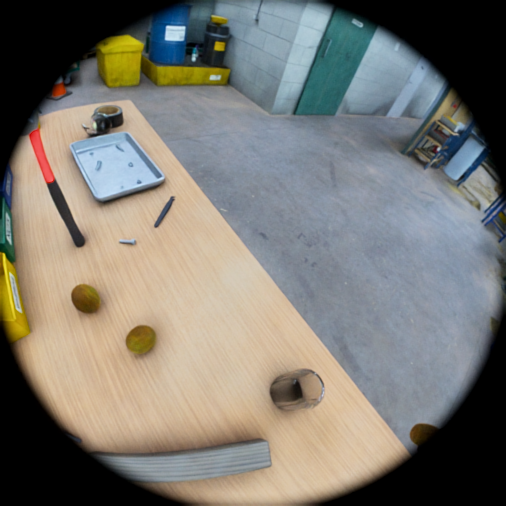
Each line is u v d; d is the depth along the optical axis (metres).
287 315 0.519
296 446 0.368
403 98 5.406
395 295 1.814
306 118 3.678
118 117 0.768
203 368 0.411
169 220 0.594
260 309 0.511
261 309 0.511
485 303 2.111
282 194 2.217
